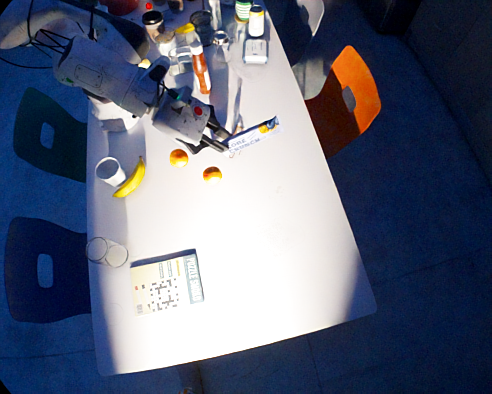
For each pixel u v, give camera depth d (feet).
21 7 1.285
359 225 5.310
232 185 2.991
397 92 6.502
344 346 4.544
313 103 4.490
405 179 5.664
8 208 5.408
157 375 4.365
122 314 2.515
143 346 2.417
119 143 3.181
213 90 3.457
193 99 1.840
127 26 1.619
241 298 2.579
